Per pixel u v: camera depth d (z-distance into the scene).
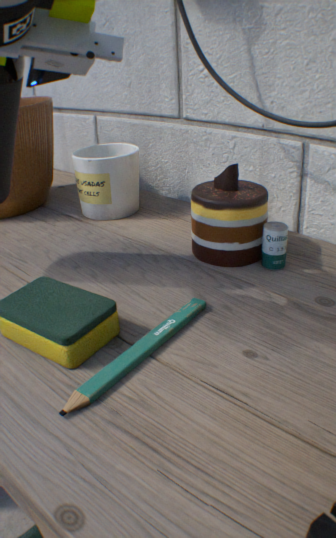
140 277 0.473
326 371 0.331
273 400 0.308
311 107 0.484
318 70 0.459
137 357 0.345
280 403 0.305
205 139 0.610
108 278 0.473
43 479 0.252
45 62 0.308
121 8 0.611
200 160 0.632
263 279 0.459
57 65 0.314
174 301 0.429
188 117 0.616
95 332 0.354
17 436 0.283
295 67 0.476
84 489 0.246
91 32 0.315
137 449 0.274
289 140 0.527
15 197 0.625
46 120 0.617
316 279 0.454
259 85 0.518
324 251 0.511
